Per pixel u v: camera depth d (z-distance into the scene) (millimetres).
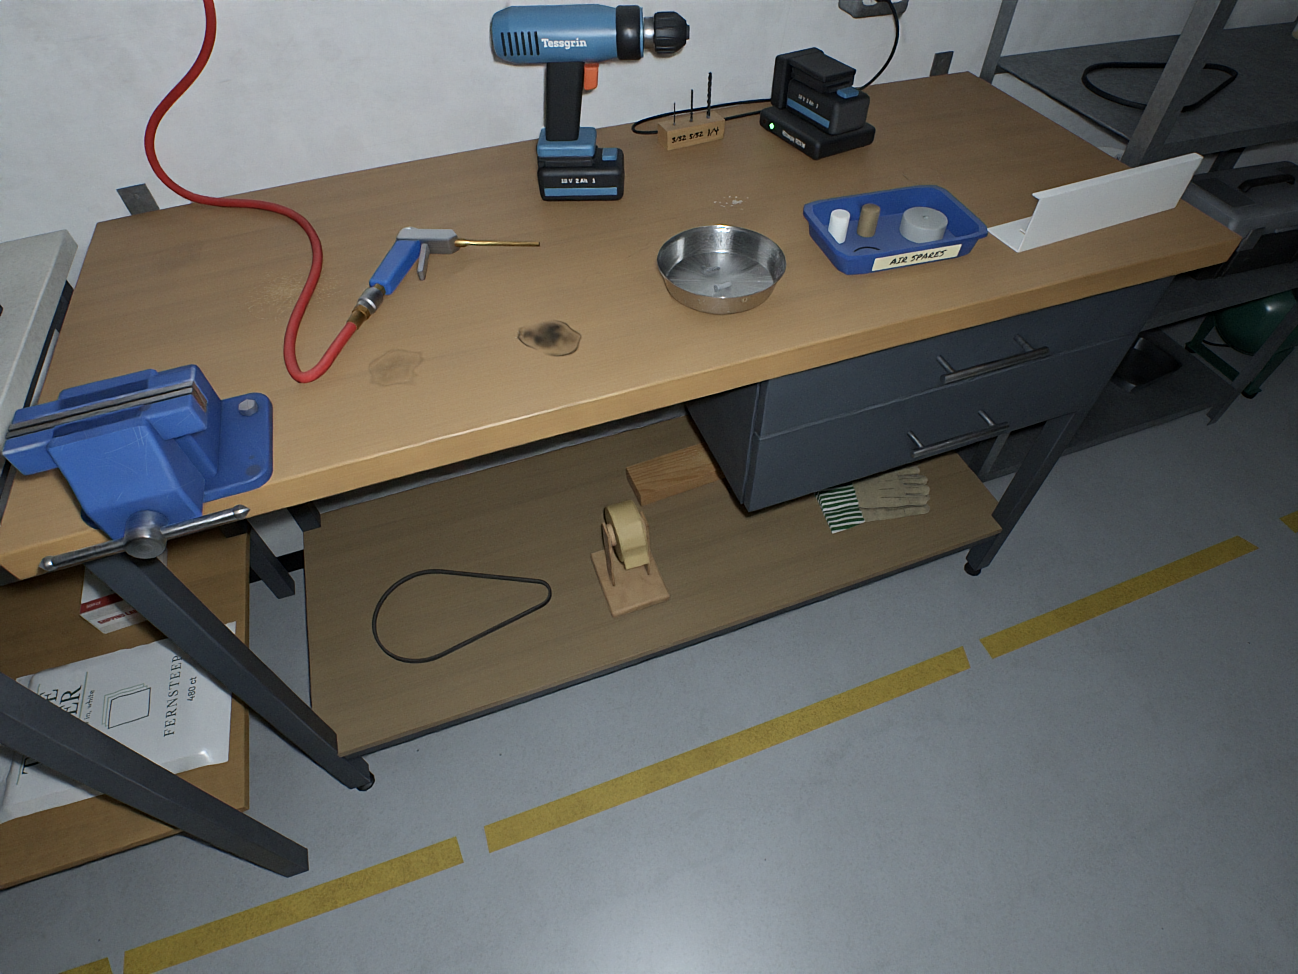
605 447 1622
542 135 931
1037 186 995
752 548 1437
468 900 1205
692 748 1374
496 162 1054
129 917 1183
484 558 1428
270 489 655
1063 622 1539
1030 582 1607
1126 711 1406
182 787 919
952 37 1226
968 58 1268
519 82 1041
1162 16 1340
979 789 1315
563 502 1520
